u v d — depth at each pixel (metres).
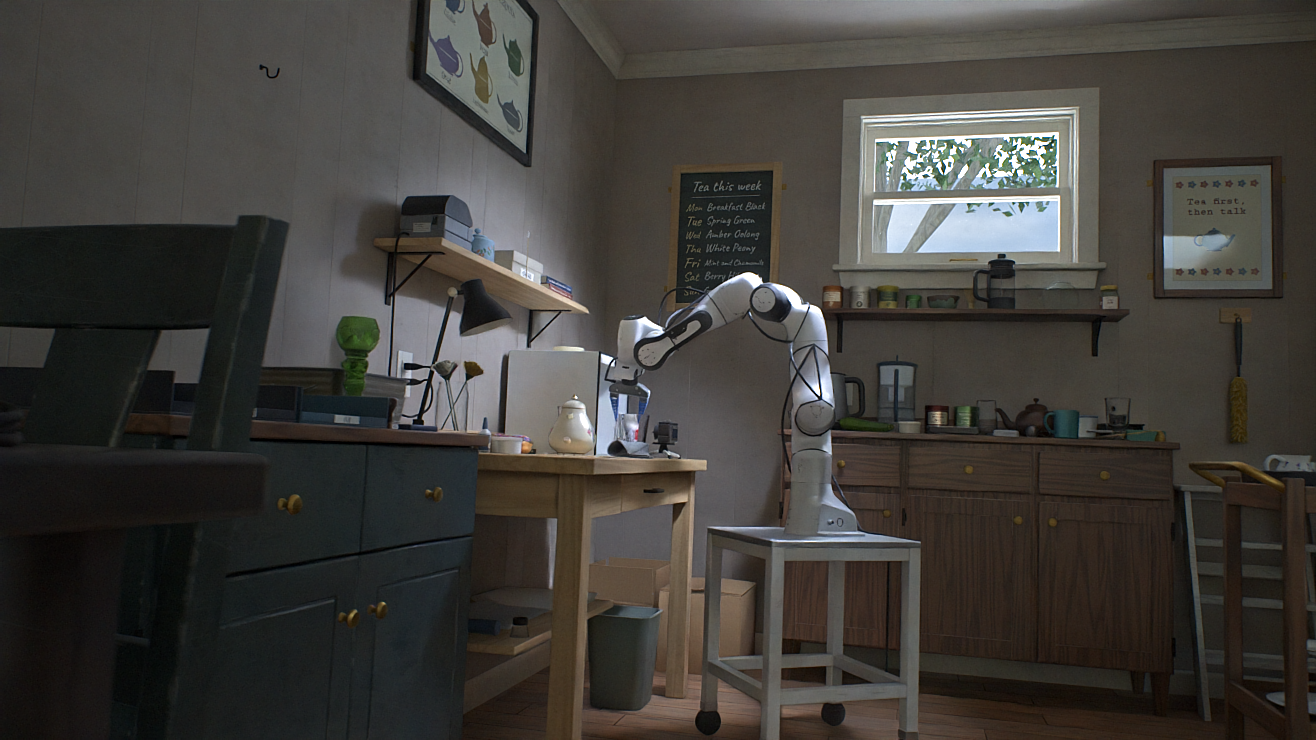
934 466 3.304
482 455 2.129
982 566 3.245
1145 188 3.635
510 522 3.147
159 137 1.653
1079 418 3.337
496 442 2.339
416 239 2.283
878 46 3.885
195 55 1.732
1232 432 3.456
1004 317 3.608
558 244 3.527
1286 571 1.979
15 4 1.387
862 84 3.923
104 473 0.395
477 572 2.912
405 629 1.719
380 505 1.629
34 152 1.420
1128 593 3.134
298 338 2.037
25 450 0.366
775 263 3.914
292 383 1.809
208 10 1.762
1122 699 3.333
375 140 2.314
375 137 2.314
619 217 4.115
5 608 0.403
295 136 2.015
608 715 2.858
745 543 2.533
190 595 0.782
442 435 1.817
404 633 1.716
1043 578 3.190
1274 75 3.568
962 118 3.855
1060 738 2.818
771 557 2.389
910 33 3.815
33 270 0.946
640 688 2.921
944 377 3.741
